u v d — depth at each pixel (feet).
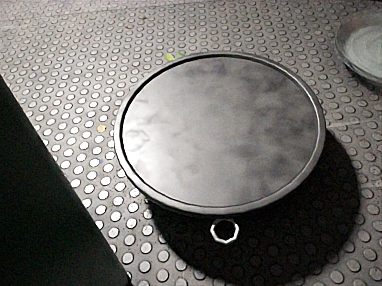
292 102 1.836
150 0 3.194
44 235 0.785
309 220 1.734
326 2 2.919
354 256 1.606
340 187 1.833
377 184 1.824
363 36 2.596
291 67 2.454
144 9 3.108
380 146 1.971
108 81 2.539
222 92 1.934
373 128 2.055
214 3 3.066
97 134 2.223
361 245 1.634
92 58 2.727
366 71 2.360
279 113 1.796
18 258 0.669
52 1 3.347
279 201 1.479
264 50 2.600
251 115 1.806
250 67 2.043
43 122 2.333
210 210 1.463
